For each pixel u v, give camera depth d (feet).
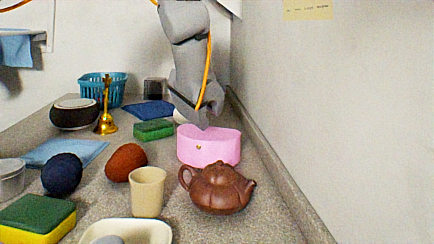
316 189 1.463
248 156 2.336
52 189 1.711
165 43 4.416
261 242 1.418
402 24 0.897
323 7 1.409
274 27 2.206
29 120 3.098
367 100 1.064
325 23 1.395
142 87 4.366
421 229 0.815
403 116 0.887
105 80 2.882
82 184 1.896
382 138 0.980
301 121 1.665
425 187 0.803
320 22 1.447
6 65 3.909
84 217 1.577
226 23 4.466
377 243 0.998
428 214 0.792
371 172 1.035
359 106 1.112
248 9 3.153
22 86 4.307
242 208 1.596
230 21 4.446
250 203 1.724
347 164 1.188
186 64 1.778
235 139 2.196
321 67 1.429
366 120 1.068
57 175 1.730
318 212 1.438
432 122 0.783
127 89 4.356
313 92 1.514
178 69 1.836
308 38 1.587
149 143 2.556
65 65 4.346
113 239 1.124
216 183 1.623
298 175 1.697
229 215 1.613
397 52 0.917
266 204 1.717
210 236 1.452
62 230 1.417
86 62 4.359
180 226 1.520
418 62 0.833
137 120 3.150
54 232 1.368
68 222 1.456
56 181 1.712
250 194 1.632
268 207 1.690
